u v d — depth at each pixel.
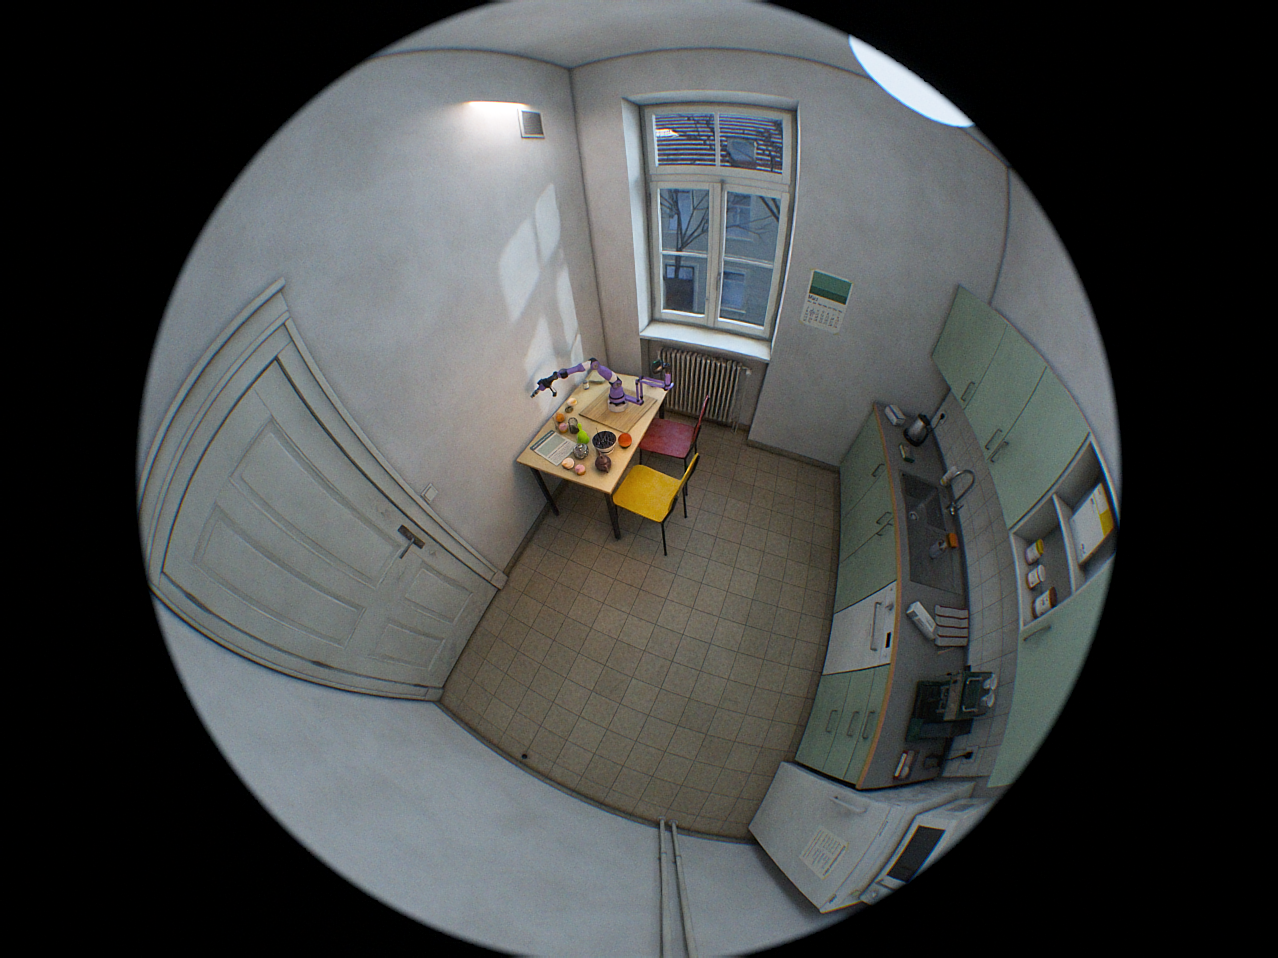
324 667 0.723
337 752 0.392
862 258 1.160
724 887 0.340
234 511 0.378
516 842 0.506
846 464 2.268
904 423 1.668
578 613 1.984
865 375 1.737
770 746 1.275
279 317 0.401
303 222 0.298
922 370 1.420
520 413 1.861
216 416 0.260
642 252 1.934
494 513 1.885
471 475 1.603
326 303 0.569
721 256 1.834
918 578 1.006
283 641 0.537
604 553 2.262
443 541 1.479
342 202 0.391
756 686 1.558
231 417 0.331
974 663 0.565
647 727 1.471
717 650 1.749
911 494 1.454
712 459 2.749
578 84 0.748
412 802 0.437
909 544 1.125
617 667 1.737
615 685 1.661
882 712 0.698
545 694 1.628
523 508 2.192
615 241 1.796
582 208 1.590
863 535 1.630
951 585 0.924
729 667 1.667
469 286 1.152
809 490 2.448
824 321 1.626
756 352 2.120
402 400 1.055
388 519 1.121
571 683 1.677
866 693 0.902
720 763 1.259
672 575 2.114
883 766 0.512
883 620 1.067
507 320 1.477
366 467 0.950
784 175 1.132
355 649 0.939
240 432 0.381
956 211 0.464
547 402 2.100
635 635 1.866
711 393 2.687
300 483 0.671
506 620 1.961
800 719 1.351
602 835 0.765
